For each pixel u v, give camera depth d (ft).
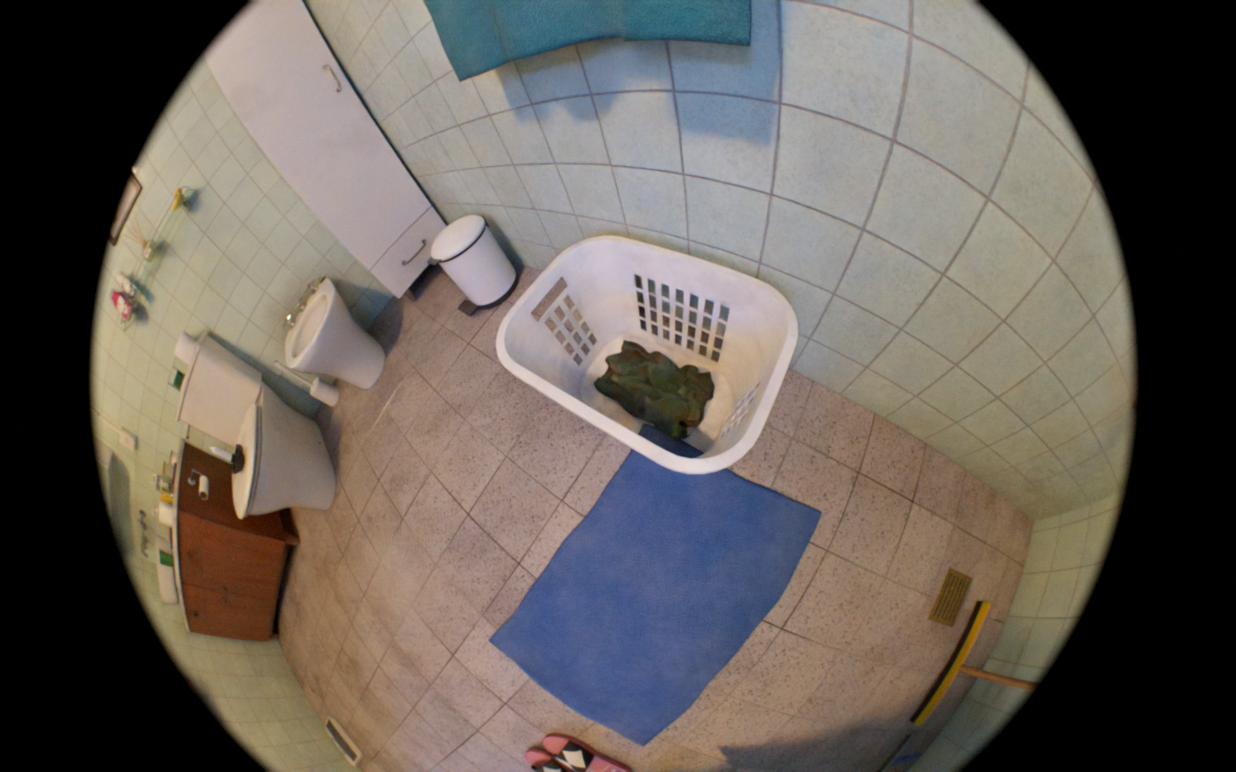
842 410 2.045
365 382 3.271
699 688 1.352
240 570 1.339
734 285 1.669
